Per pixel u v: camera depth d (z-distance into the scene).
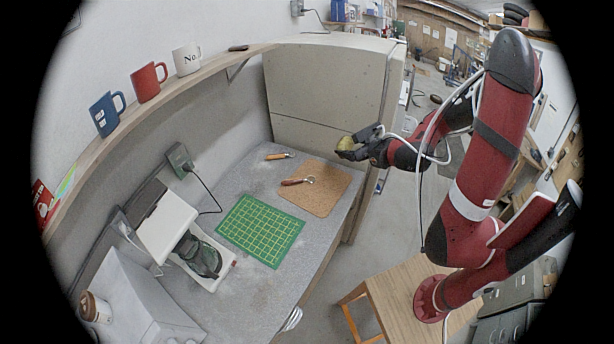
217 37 0.599
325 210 0.759
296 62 0.730
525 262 0.115
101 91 0.257
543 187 0.715
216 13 0.526
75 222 0.199
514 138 0.140
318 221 0.729
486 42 1.930
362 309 1.114
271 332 0.420
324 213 0.749
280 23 0.880
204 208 0.775
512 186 1.390
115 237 0.383
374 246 1.509
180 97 0.573
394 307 0.462
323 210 0.759
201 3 0.437
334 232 0.692
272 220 0.734
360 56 0.596
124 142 0.403
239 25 0.661
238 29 0.669
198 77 0.415
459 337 0.621
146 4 0.245
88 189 0.270
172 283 0.501
